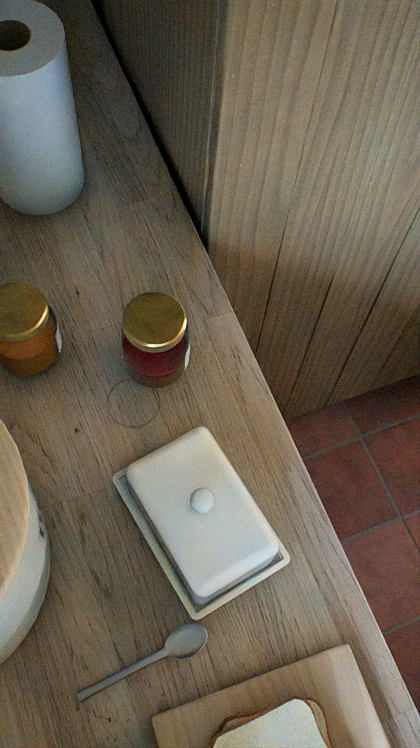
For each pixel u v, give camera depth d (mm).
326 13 721
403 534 1754
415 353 1682
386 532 1754
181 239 971
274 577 800
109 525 815
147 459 782
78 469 839
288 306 1238
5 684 745
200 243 970
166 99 954
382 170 992
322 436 1846
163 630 773
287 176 925
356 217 1072
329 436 1847
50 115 840
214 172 868
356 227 1097
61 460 842
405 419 1876
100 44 1105
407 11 758
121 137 1036
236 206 940
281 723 700
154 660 750
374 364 1644
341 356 1527
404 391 1907
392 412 1882
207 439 794
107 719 736
